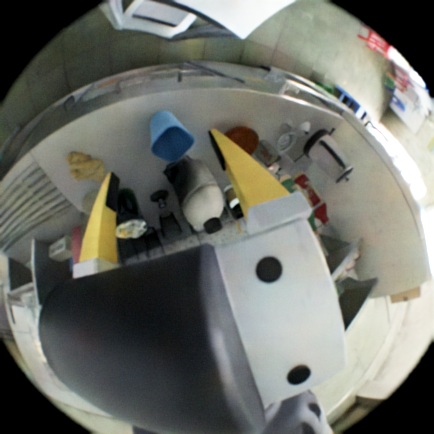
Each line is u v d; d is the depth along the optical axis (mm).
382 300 657
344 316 451
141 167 340
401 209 347
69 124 144
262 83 376
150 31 266
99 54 279
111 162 278
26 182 139
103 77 443
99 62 331
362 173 528
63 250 329
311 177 873
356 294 528
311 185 709
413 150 1260
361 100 1281
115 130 221
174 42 443
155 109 228
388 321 551
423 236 212
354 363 410
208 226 372
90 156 228
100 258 68
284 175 756
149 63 523
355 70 679
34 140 190
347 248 592
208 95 246
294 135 451
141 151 300
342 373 386
